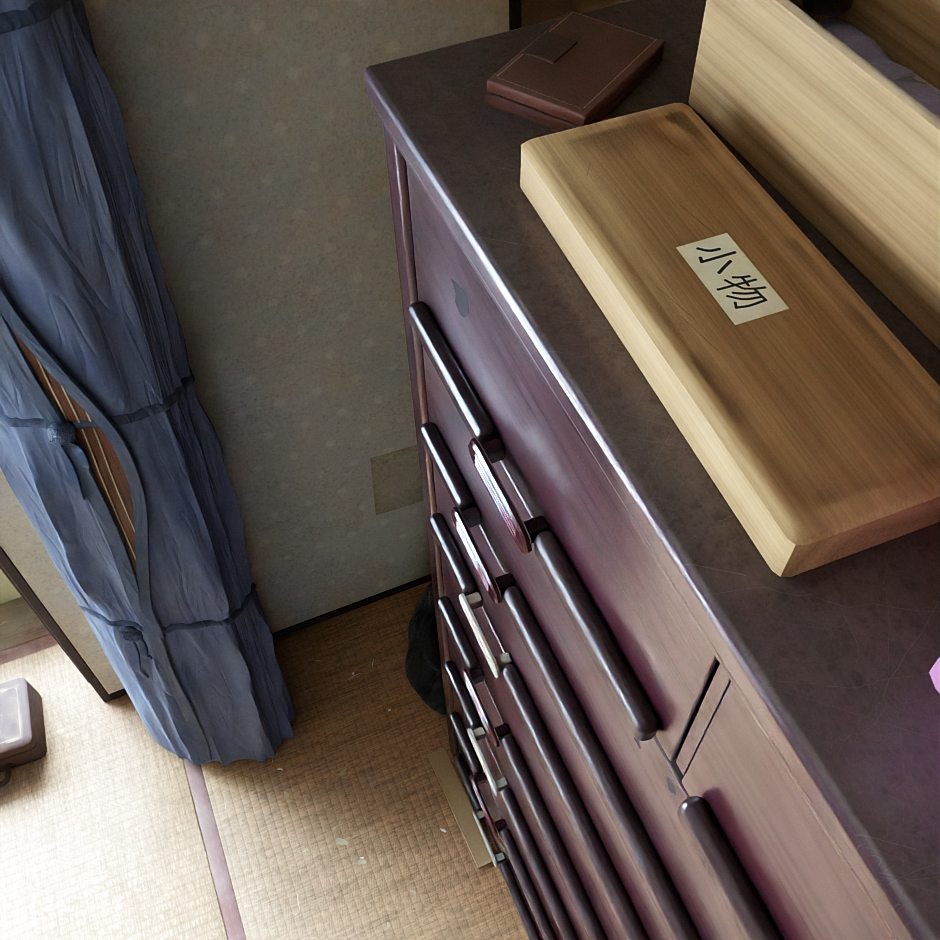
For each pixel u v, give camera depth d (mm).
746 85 550
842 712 375
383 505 1687
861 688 381
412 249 742
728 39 551
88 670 1691
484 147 592
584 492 547
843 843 358
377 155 1193
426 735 1731
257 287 1263
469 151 590
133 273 964
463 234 556
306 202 1201
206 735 1601
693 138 543
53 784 1695
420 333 745
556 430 557
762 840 468
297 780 1688
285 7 1024
